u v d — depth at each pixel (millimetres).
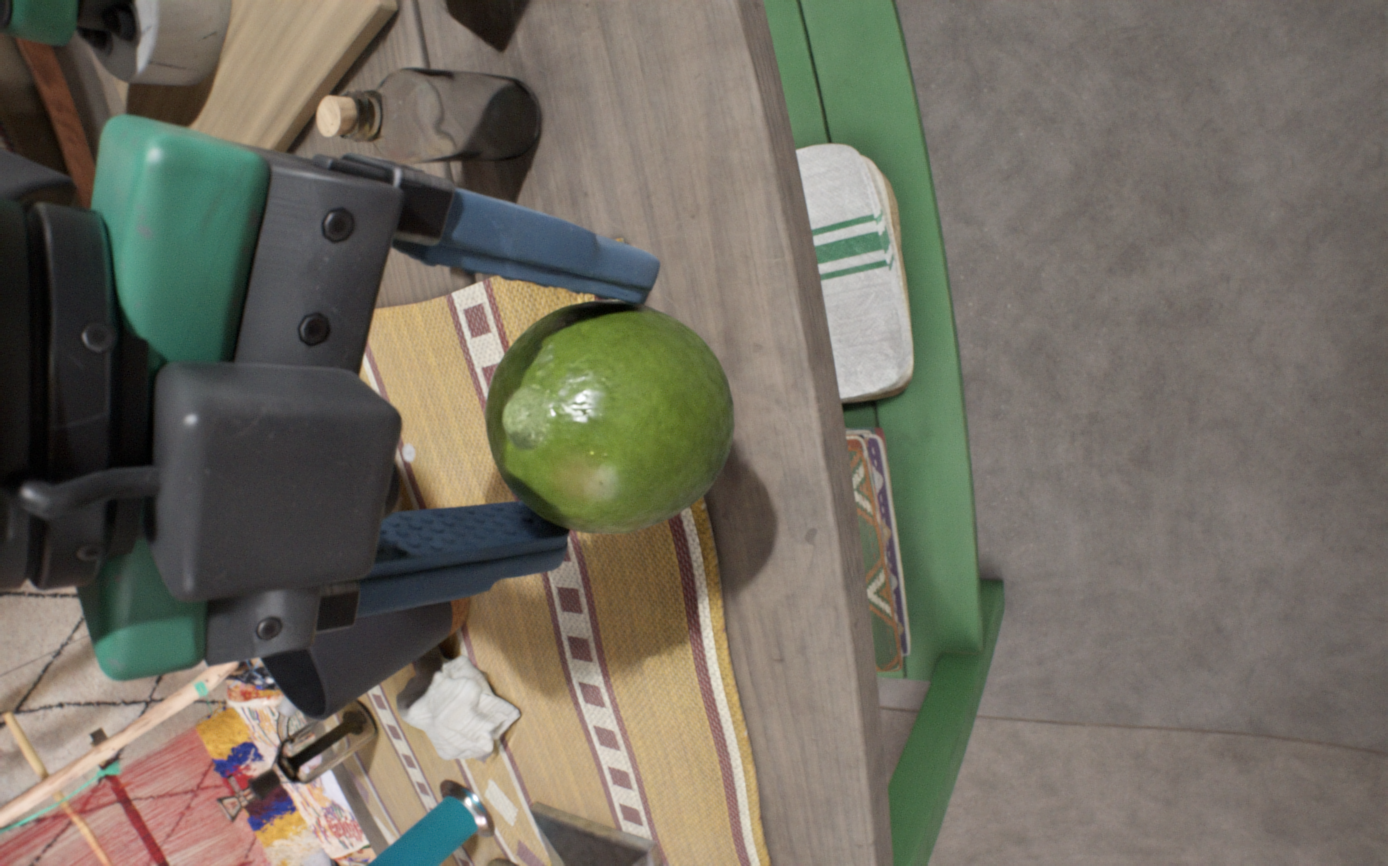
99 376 65
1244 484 775
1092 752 993
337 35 329
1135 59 695
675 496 152
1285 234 672
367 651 364
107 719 2381
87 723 2317
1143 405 819
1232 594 818
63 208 71
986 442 946
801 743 341
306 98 358
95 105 2059
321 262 86
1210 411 775
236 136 405
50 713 2220
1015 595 990
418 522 144
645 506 149
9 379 58
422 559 134
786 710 338
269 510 76
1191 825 936
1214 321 742
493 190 328
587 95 286
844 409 828
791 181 271
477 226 110
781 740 347
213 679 2153
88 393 64
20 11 316
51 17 323
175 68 379
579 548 370
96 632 83
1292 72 625
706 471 156
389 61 336
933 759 677
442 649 475
